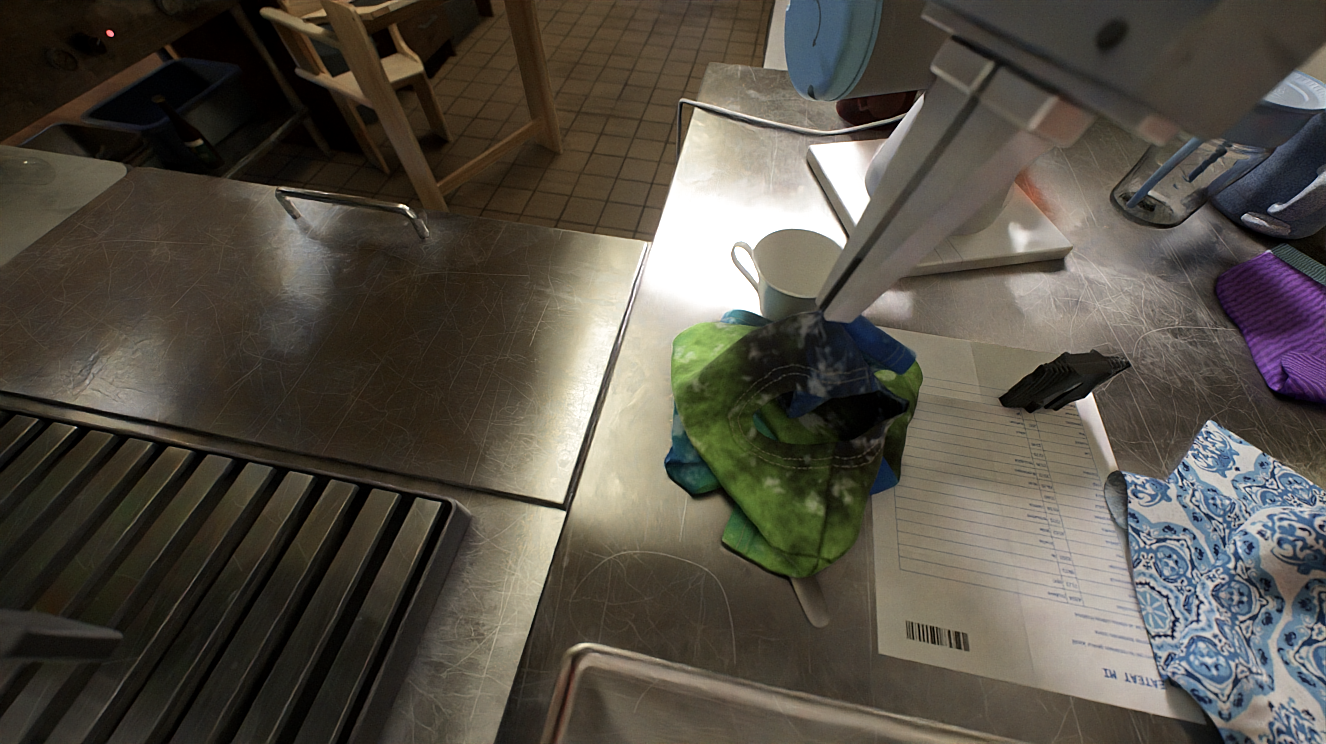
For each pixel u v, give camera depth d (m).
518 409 0.356
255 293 0.413
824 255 0.344
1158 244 0.438
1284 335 0.376
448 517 0.316
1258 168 0.437
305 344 0.384
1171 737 0.237
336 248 0.445
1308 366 0.353
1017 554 0.283
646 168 2.047
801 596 0.268
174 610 0.260
